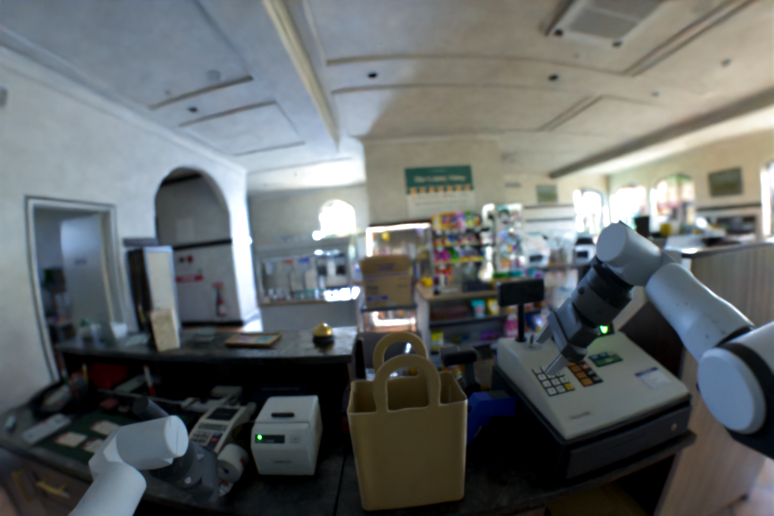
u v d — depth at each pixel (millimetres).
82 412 682
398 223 4789
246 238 5432
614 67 2227
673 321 238
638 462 402
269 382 983
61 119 1554
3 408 986
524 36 1980
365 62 2427
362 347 1028
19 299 1242
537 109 3535
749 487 566
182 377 974
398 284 2234
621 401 457
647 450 420
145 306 2419
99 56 1442
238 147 4191
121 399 733
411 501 441
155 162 2872
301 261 2590
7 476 456
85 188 1886
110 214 2217
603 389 502
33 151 1340
